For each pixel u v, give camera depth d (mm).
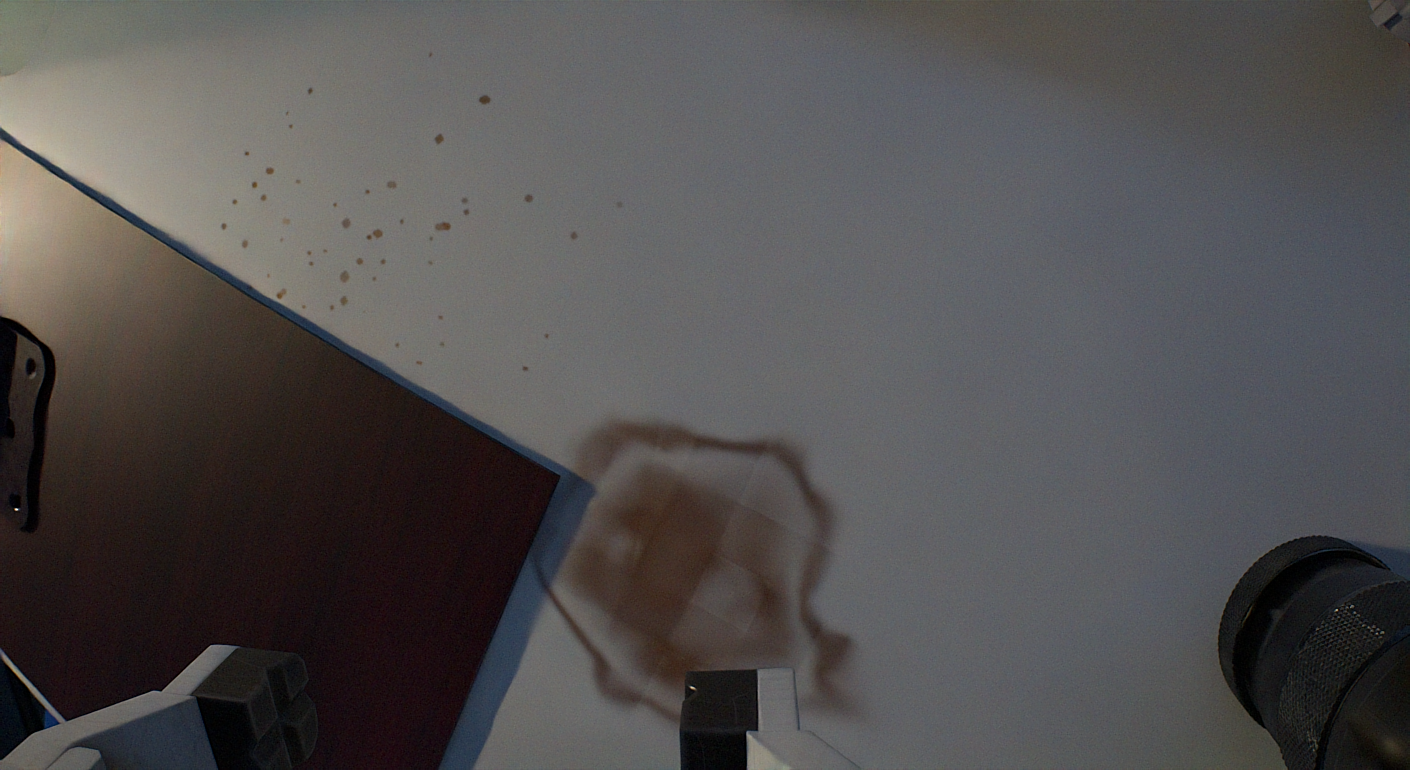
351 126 255
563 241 236
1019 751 207
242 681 112
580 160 233
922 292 210
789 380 220
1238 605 182
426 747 254
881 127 210
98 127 291
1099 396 198
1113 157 194
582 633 239
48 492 305
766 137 219
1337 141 177
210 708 108
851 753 220
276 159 264
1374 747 109
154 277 279
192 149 275
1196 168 188
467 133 243
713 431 226
